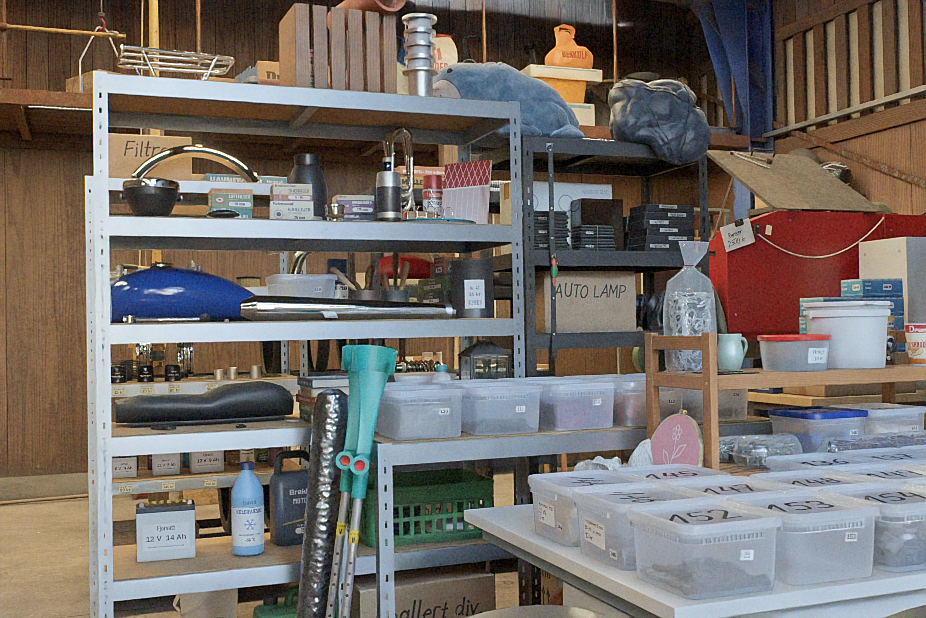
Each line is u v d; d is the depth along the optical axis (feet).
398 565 9.136
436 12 26.815
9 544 17.887
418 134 10.840
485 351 9.733
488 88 10.739
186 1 24.462
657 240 11.375
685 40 29.640
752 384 7.536
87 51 23.612
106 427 8.254
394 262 10.521
